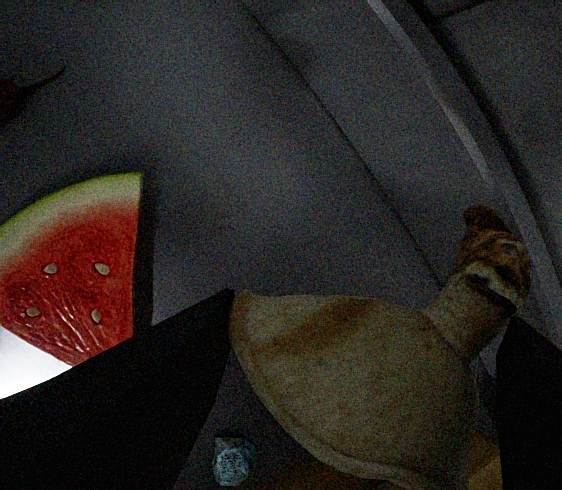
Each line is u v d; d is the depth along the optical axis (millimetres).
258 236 233
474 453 265
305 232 238
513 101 130
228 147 219
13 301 189
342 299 78
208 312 69
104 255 196
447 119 140
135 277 222
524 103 126
